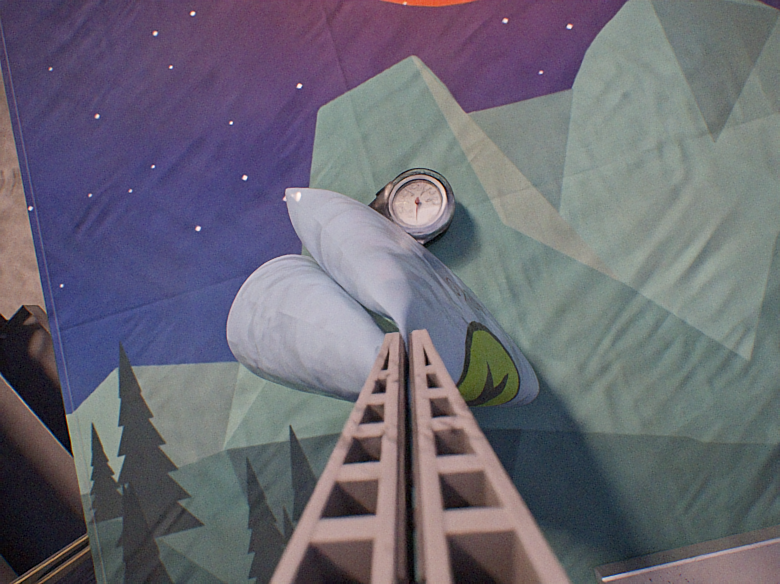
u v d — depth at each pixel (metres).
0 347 0.935
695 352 0.294
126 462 0.331
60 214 0.357
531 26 0.328
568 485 0.295
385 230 0.155
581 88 0.319
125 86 0.361
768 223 0.297
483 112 0.326
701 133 0.307
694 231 0.301
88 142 0.360
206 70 0.354
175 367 0.334
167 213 0.347
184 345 0.335
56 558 0.466
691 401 0.292
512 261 0.313
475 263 0.316
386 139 0.332
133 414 0.334
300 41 0.348
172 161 0.350
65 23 0.374
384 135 0.333
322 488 0.050
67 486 0.730
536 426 0.301
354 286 0.127
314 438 0.317
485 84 0.328
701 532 0.284
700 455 0.288
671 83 0.312
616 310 0.302
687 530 0.285
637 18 0.319
